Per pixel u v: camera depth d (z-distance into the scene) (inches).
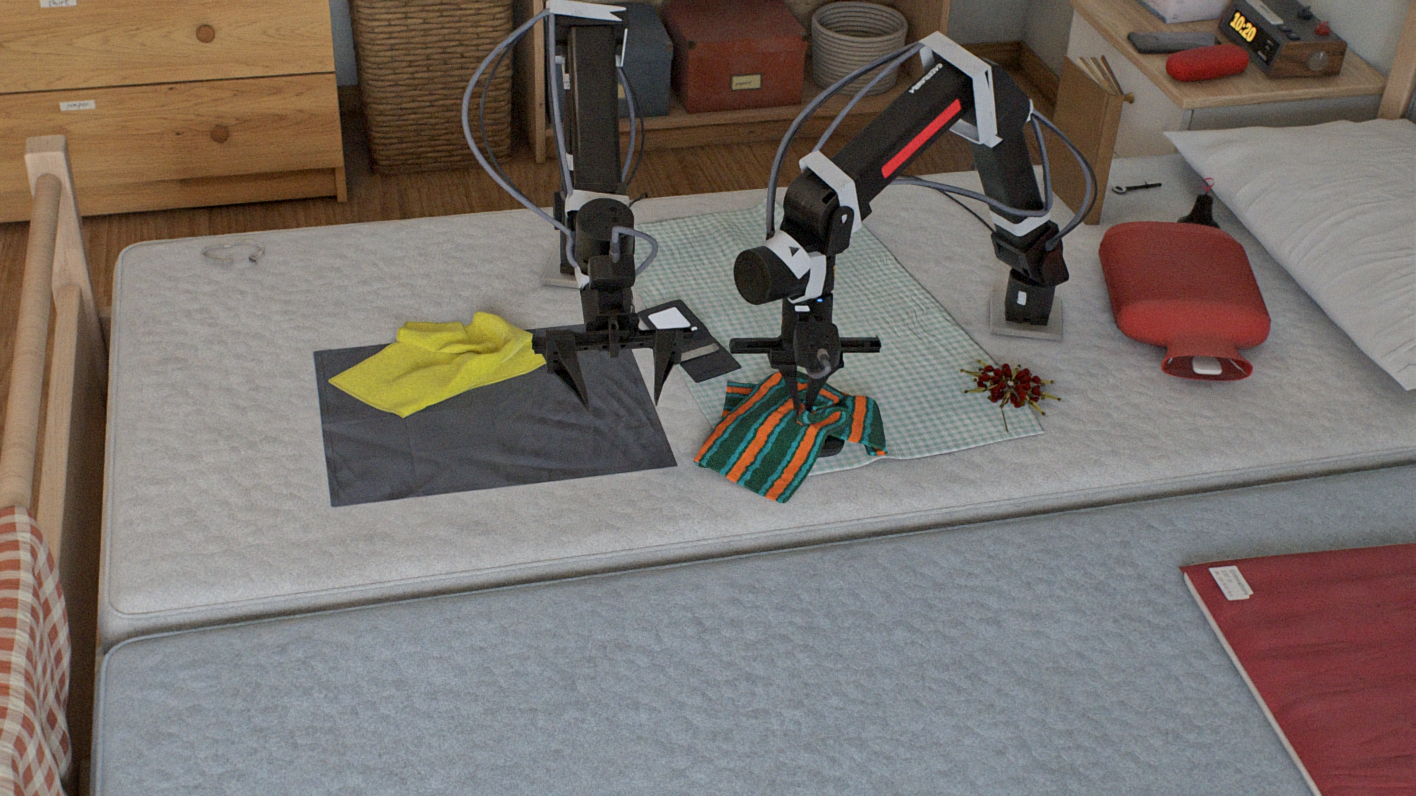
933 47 75.53
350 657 66.73
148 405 79.79
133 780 61.35
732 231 94.26
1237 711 66.33
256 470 76.04
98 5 126.02
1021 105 76.84
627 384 82.53
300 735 63.29
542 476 76.48
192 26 128.64
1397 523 76.27
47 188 87.32
